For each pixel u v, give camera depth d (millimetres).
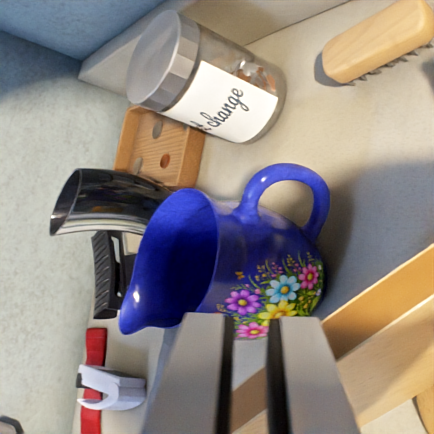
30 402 636
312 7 440
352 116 392
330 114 412
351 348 94
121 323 353
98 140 719
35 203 658
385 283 95
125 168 686
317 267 347
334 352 96
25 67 652
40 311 655
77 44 653
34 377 643
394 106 361
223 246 293
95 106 718
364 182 369
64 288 678
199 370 69
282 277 317
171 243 373
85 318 695
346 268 364
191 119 439
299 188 422
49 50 674
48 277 665
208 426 58
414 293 92
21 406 628
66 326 677
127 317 353
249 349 424
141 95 415
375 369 123
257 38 514
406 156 343
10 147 638
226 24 495
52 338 663
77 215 448
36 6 559
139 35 549
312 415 60
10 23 608
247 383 108
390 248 338
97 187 446
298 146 434
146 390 536
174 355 72
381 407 219
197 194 336
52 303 666
